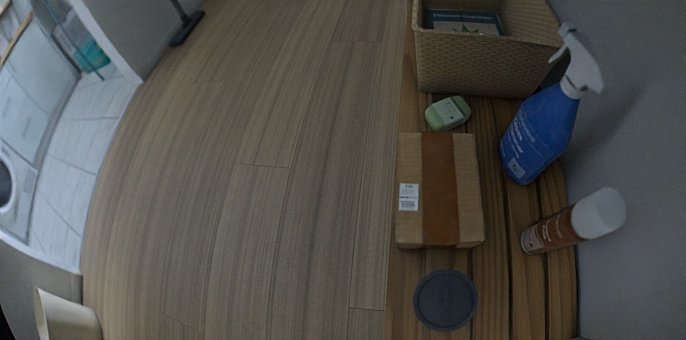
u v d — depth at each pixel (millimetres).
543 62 416
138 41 734
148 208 549
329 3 996
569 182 449
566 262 368
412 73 560
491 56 419
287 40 880
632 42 268
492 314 335
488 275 366
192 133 683
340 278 510
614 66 316
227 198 586
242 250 525
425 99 526
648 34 233
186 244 514
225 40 909
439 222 339
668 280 177
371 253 539
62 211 461
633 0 247
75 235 433
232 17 999
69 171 570
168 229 527
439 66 452
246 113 717
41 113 525
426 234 331
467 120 502
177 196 578
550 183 439
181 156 641
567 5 431
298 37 885
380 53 832
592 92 380
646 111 254
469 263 528
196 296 451
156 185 588
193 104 741
